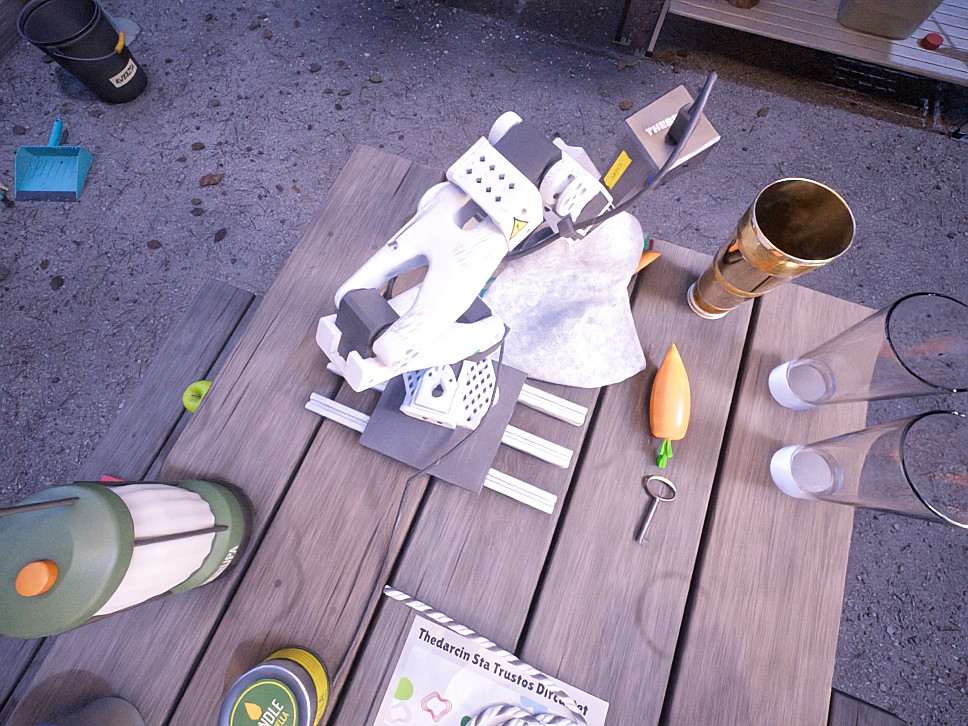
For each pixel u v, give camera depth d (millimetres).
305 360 476
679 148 191
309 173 1477
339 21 1703
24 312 1324
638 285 503
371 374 233
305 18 1711
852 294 1311
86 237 1409
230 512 385
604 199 250
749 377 464
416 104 1562
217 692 382
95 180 1477
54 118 1567
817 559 408
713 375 465
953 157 1463
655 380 439
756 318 487
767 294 494
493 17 1699
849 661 1019
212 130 1541
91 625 399
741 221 366
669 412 414
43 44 1339
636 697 377
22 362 1273
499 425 425
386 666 386
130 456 753
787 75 1586
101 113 1572
